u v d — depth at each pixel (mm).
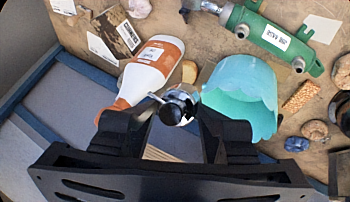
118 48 420
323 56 255
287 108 395
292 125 456
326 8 193
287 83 354
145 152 362
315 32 231
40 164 65
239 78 299
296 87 348
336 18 195
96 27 383
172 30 381
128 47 407
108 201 65
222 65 358
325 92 311
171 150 615
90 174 57
